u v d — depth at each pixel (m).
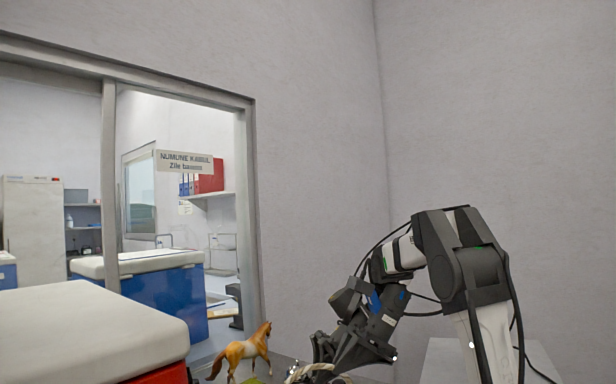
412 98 1.921
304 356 1.261
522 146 1.553
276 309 1.153
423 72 1.874
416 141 1.911
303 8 1.406
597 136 1.337
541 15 1.464
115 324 0.343
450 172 1.790
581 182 1.384
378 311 0.624
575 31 1.373
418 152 1.905
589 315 1.349
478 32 1.668
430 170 1.862
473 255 0.393
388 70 2.012
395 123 1.991
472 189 1.716
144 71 0.815
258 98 1.145
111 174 0.750
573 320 1.393
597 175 1.340
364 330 0.608
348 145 1.647
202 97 0.972
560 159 1.442
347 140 1.642
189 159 0.950
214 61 0.990
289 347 1.193
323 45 1.521
